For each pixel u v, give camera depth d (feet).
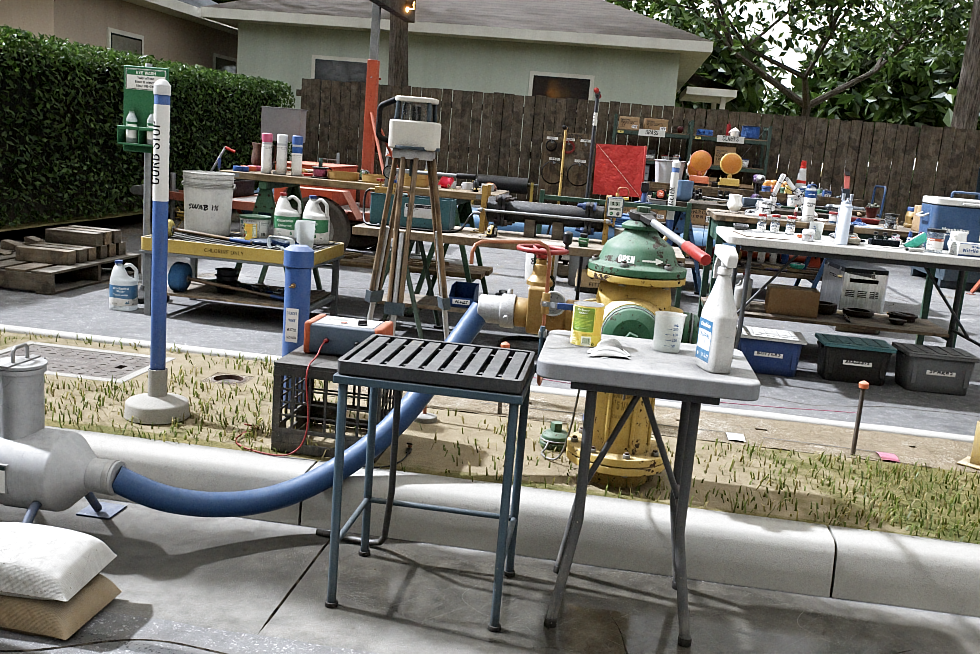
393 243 11.610
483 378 7.014
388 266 17.250
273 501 8.627
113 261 21.215
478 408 11.733
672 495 8.074
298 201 18.788
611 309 8.930
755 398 6.878
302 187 25.889
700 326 7.216
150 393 10.264
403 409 9.140
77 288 19.897
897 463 10.922
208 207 18.364
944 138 40.773
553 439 10.320
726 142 41.625
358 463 8.913
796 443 11.372
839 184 41.692
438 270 12.262
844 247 15.788
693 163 27.057
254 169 20.238
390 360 7.319
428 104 11.477
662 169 27.193
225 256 17.372
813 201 18.364
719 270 7.047
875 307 22.330
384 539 8.555
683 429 7.953
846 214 15.967
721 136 39.954
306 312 10.922
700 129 40.259
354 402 10.493
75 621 6.812
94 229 21.647
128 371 12.114
